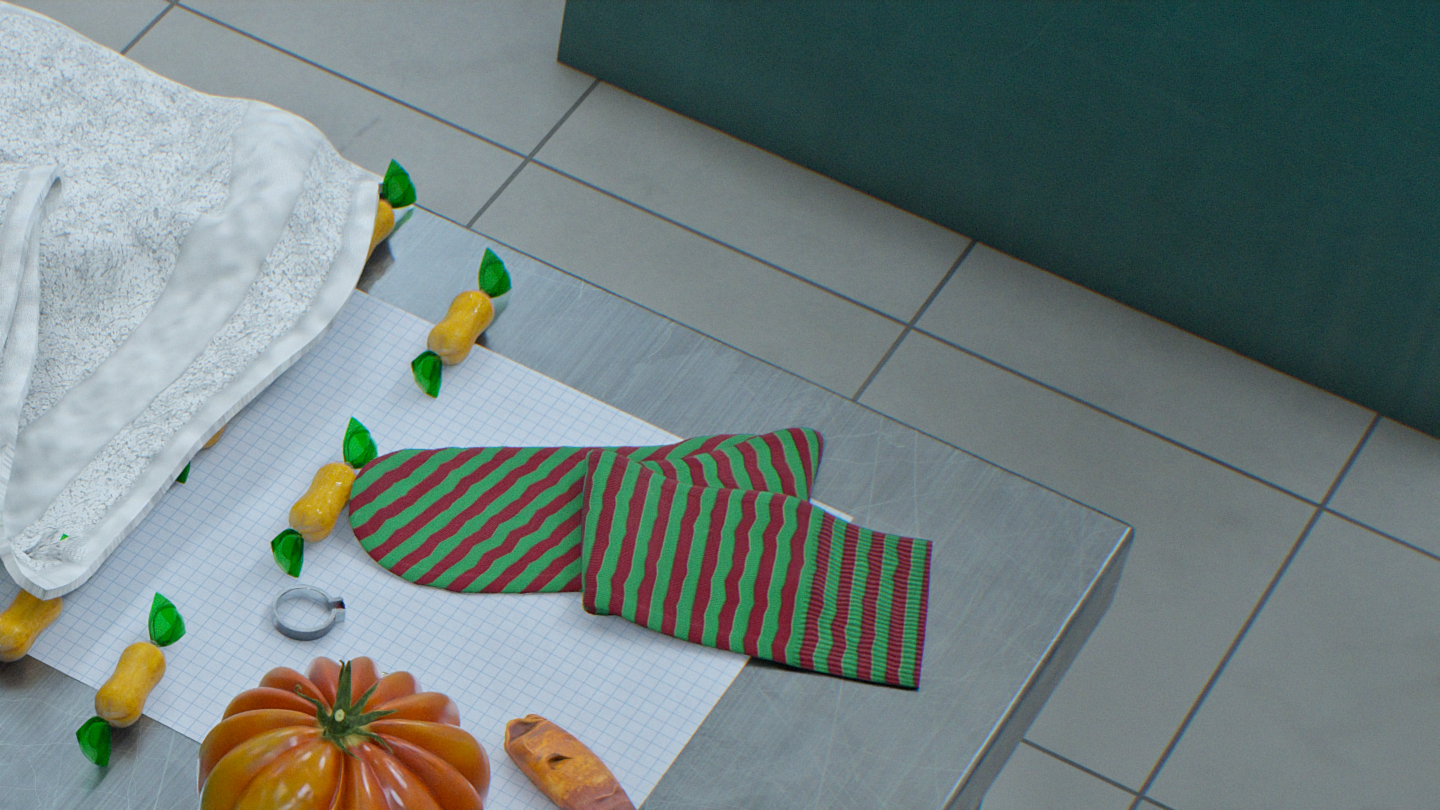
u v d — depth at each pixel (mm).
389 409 1354
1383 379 2635
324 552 1309
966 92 2679
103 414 1341
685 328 1385
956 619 1298
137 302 1375
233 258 1365
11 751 1249
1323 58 2501
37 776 1243
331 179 1409
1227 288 2660
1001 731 1269
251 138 1408
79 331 1369
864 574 1305
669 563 1299
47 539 1296
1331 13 2477
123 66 1464
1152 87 2590
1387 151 2519
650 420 1355
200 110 1447
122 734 1255
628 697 1271
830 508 1329
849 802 1245
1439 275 2556
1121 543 1323
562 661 1280
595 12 2822
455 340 1357
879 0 2671
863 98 2733
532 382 1365
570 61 2865
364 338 1377
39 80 1456
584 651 1283
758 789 1247
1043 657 1288
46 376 1355
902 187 2764
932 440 1352
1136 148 2629
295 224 1373
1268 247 2619
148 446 1315
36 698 1264
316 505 1302
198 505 1322
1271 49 2519
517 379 1366
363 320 1383
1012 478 1341
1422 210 2532
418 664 1278
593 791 1229
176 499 1324
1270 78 2533
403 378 1365
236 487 1328
